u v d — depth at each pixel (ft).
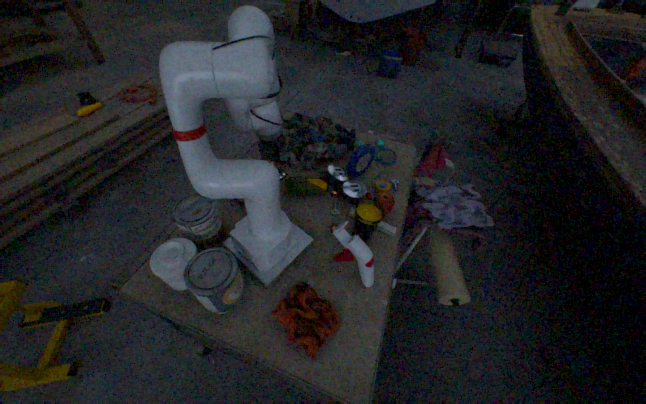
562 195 3.579
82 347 3.704
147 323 3.967
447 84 11.158
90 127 5.345
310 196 2.762
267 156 2.384
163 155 6.591
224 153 6.837
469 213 3.270
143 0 15.974
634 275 1.995
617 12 7.812
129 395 3.392
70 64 9.480
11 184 4.294
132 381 3.489
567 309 4.700
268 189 1.612
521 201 6.535
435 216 3.165
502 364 4.003
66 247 4.698
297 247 2.266
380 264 2.284
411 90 10.431
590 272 3.006
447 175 4.266
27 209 4.546
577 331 4.452
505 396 3.732
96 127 5.393
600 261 2.740
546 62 4.928
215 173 1.525
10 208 4.224
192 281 1.631
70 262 4.518
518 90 11.335
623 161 2.740
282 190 2.787
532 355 4.129
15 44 8.398
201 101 1.315
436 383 3.758
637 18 7.625
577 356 3.571
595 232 2.363
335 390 1.643
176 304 1.912
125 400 3.358
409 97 9.984
